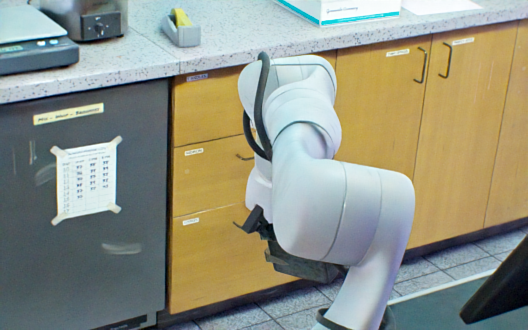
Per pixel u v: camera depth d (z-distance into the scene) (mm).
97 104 2702
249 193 1432
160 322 3216
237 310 3332
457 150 3424
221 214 3052
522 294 1655
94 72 2635
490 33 3272
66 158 2725
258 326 3262
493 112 3431
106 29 2786
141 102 2764
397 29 3048
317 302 3392
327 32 2970
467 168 3484
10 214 2714
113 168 2809
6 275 2787
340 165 948
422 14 3143
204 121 2883
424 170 3388
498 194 3617
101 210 2847
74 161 2740
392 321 972
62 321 2942
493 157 3524
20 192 2701
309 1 3012
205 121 2884
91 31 2767
